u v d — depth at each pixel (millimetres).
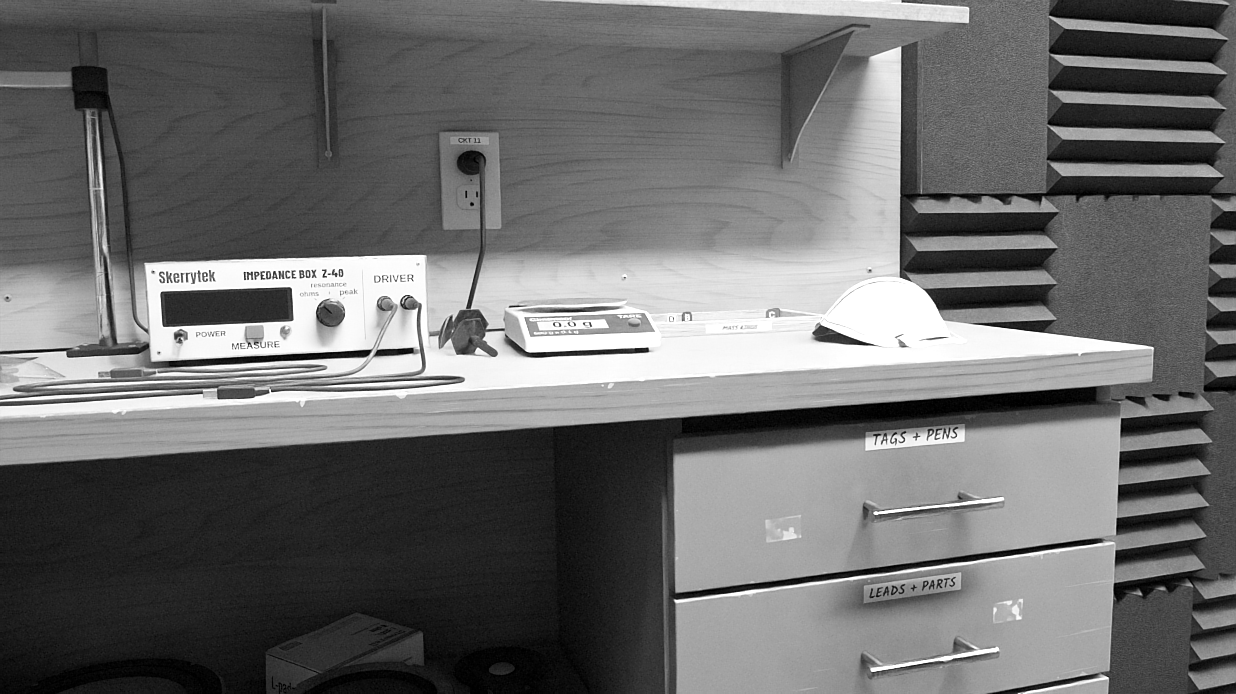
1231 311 1489
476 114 1174
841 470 854
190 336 900
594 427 1030
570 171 1213
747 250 1290
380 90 1140
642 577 894
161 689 937
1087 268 1421
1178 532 1517
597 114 1216
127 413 674
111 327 1033
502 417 749
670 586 832
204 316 902
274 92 1108
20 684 1077
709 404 796
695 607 828
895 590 882
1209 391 1525
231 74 1093
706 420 1230
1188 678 1568
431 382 752
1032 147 1374
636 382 776
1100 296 1414
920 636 895
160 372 843
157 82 1073
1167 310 1471
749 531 835
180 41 1075
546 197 1208
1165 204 1458
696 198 1263
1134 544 1484
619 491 952
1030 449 909
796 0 1047
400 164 1155
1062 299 1408
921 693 902
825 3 1056
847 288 1337
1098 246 1409
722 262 1282
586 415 767
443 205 1164
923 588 890
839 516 858
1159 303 1477
